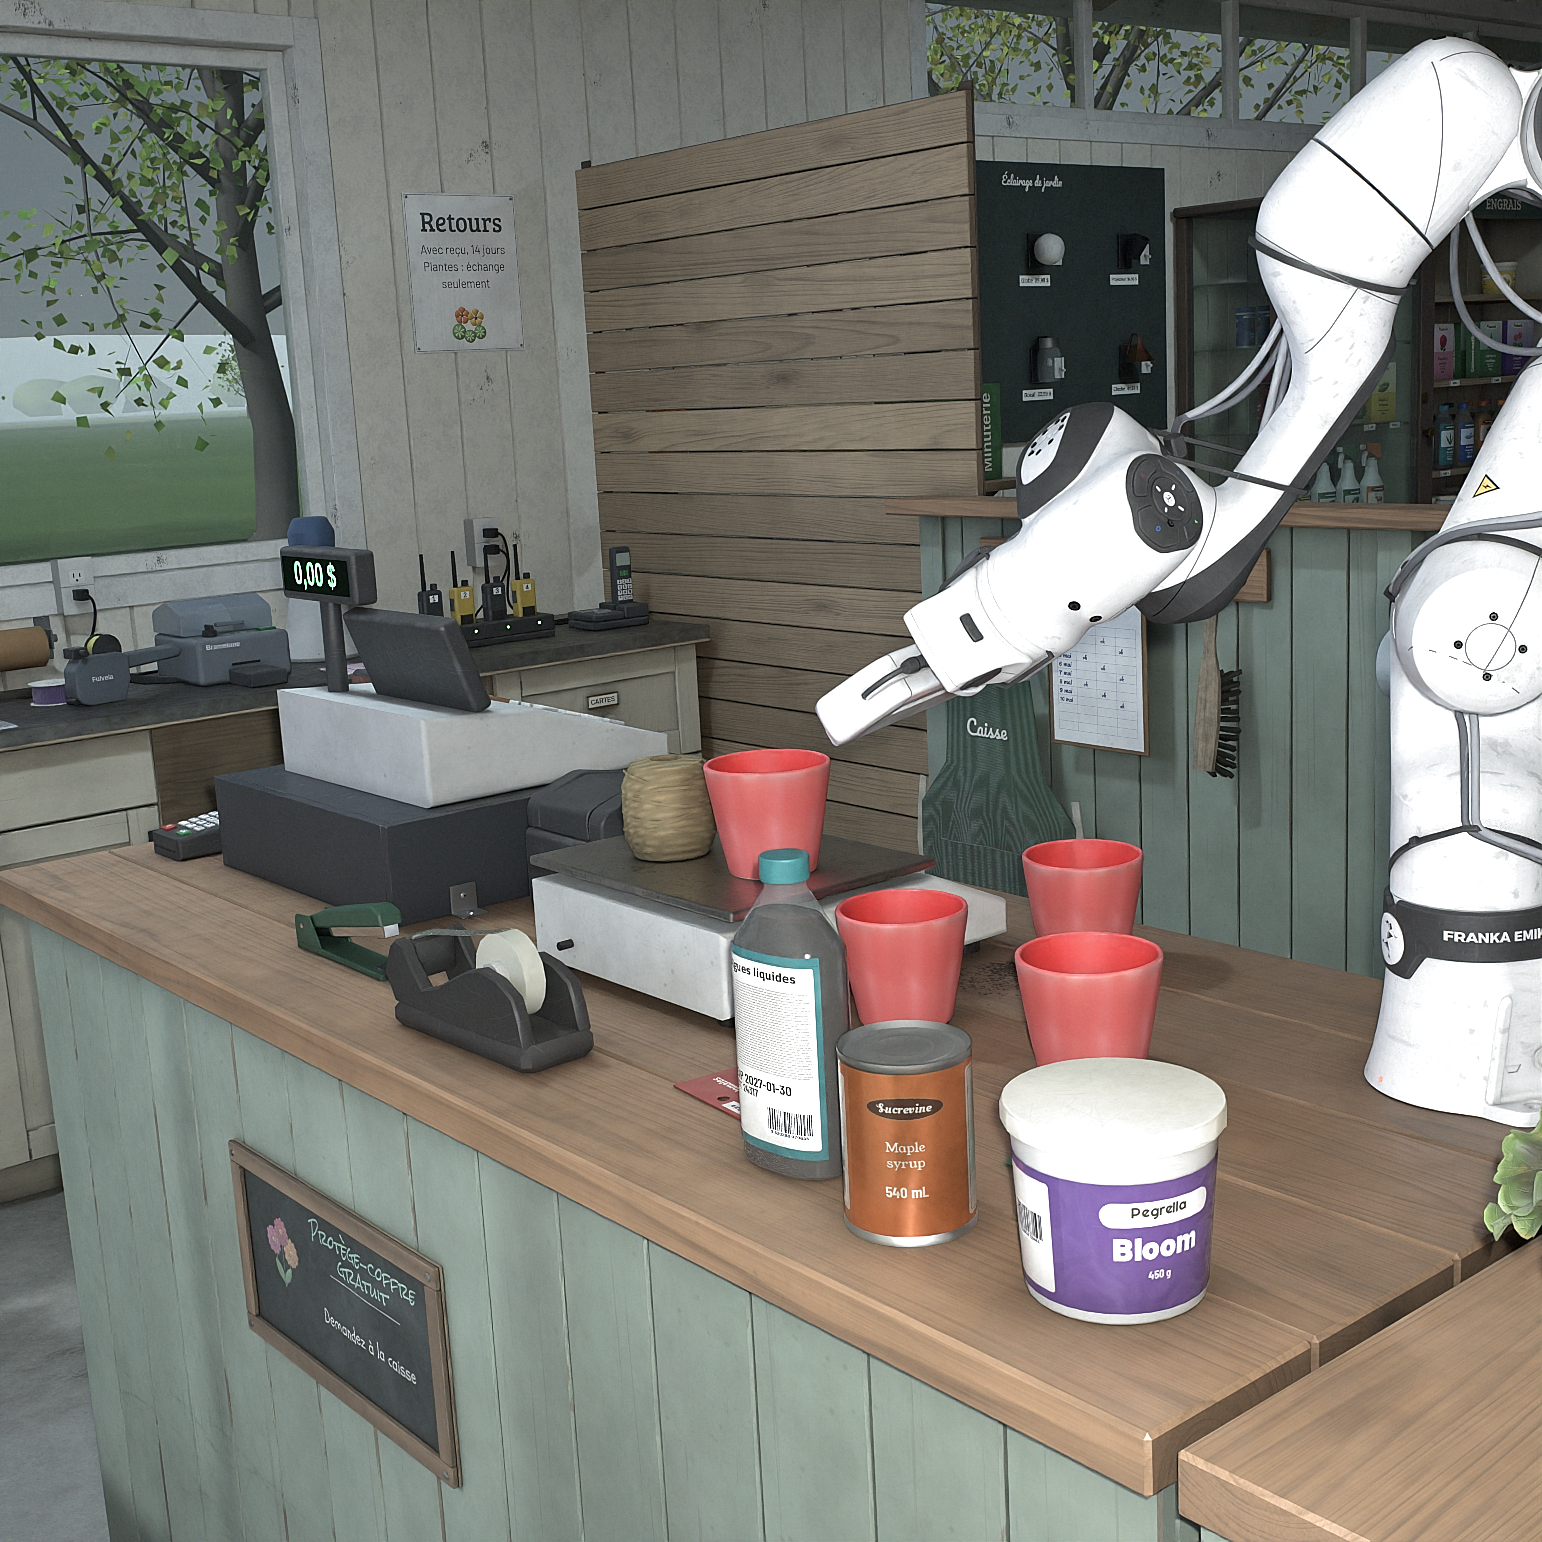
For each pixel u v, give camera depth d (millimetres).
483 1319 1554
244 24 4107
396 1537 1758
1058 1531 1064
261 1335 1907
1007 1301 1102
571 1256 1428
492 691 4122
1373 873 3159
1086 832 3633
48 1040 2308
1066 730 3543
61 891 2168
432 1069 1532
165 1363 2173
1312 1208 1206
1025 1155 1076
